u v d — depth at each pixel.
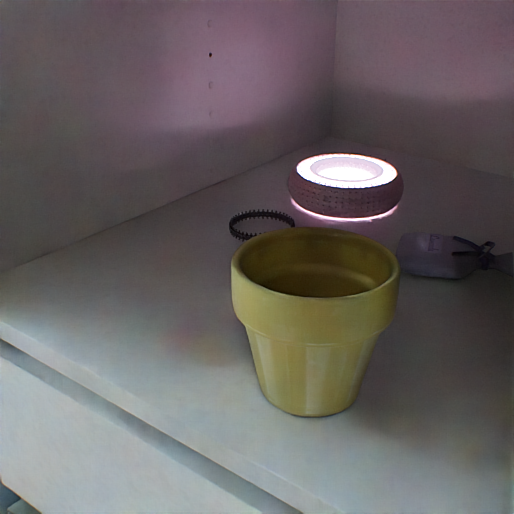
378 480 0.414
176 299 0.596
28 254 0.653
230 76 0.803
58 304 0.587
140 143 0.723
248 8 0.794
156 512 0.523
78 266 0.647
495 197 0.804
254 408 0.470
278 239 0.487
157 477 0.505
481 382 0.498
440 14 0.849
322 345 0.416
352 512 0.392
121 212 0.730
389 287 0.421
